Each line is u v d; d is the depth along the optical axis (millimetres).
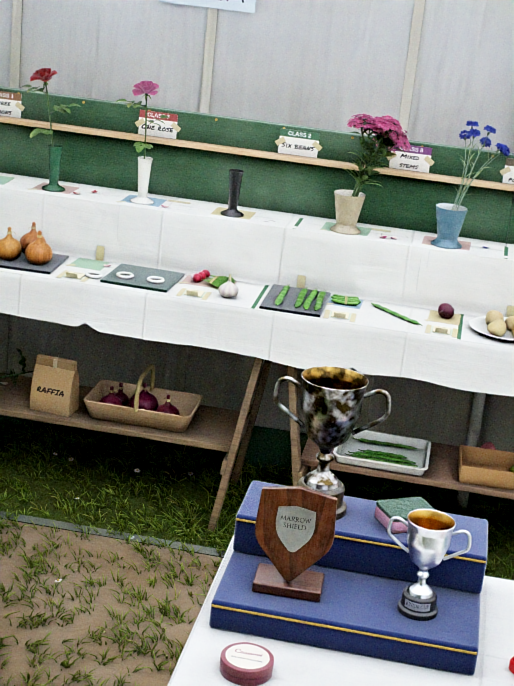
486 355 3643
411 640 2047
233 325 3749
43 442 4534
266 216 4025
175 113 4071
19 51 4195
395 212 4044
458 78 3992
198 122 4067
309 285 3950
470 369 3659
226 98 4132
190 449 4512
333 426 2178
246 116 4137
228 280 3796
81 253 4047
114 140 4130
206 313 3751
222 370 4407
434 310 3896
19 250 3888
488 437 4320
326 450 2229
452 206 3914
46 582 3646
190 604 3611
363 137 3892
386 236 3914
